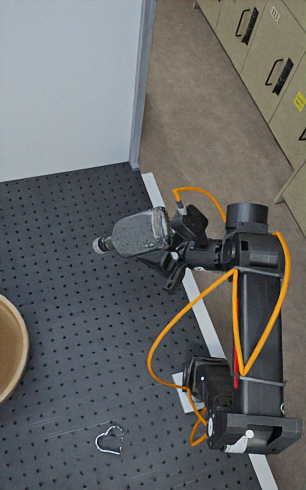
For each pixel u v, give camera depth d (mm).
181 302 1040
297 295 2045
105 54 873
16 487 840
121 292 1040
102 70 908
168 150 2393
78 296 1028
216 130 2486
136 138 1116
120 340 987
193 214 676
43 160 1124
